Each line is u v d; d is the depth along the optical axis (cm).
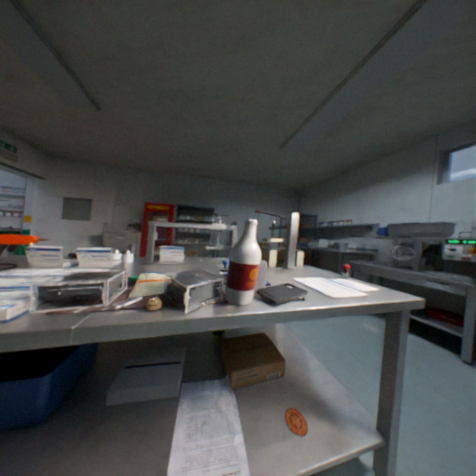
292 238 75.8
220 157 218.3
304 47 88.5
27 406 43.7
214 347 79.4
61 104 138.0
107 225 245.9
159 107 136.1
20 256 76.0
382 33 81.0
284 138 170.0
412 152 170.1
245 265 33.3
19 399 43.2
